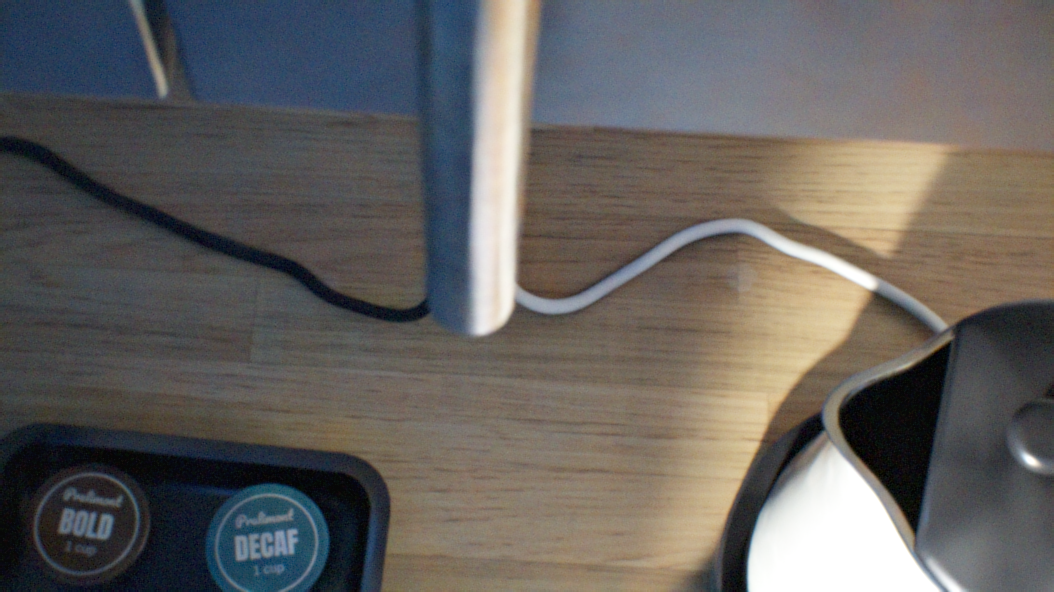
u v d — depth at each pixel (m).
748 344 0.865
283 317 0.861
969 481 0.614
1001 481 0.613
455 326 0.245
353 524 0.822
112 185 0.882
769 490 0.808
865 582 0.656
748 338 0.866
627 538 0.829
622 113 0.282
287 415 0.844
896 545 0.624
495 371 0.855
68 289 0.862
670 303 0.871
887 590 0.643
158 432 0.839
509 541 0.827
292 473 0.810
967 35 0.256
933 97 0.273
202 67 0.275
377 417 0.845
